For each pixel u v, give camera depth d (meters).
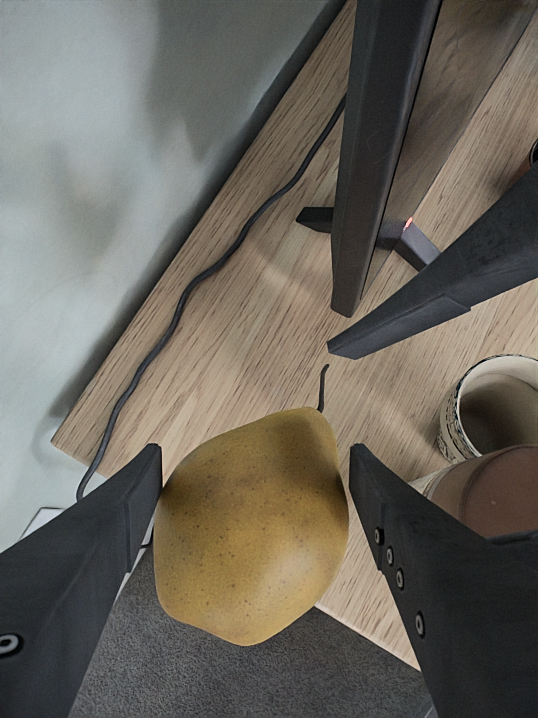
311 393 0.444
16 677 0.072
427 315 0.158
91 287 0.430
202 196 0.532
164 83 0.393
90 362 0.485
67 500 0.582
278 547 0.144
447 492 0.231
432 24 0.176
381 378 0.446
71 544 0.104
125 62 0.346
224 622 0.144
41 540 0.106
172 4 0.361
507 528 0.202
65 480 0.554
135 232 0.451
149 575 0.935
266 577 0.143
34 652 0.077
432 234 0.486
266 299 0.473
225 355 0.458
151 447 0.164
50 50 0.290
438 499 0.242
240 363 0.455
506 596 0.089
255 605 0.144
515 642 0.078
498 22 0.303
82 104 0.329
